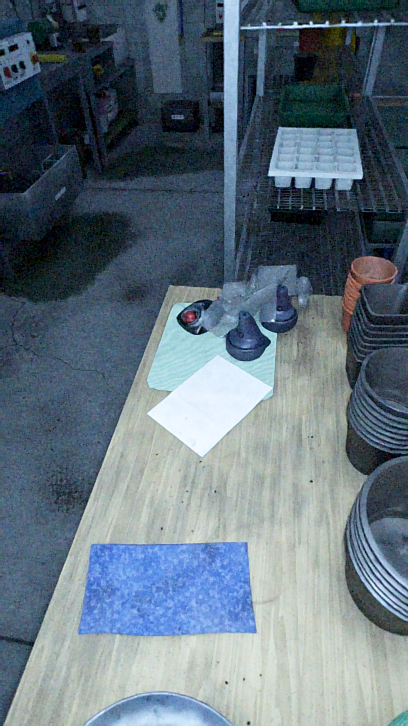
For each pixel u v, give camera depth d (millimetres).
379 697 500
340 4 875
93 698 511
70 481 1645
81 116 4640
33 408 1914
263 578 598
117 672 528
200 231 3001
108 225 3124
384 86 4224
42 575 1404
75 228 3113
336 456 731
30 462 1714
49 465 1700
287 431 773
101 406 1905
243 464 728
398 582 409
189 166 3865
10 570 1419
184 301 1063
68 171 2867
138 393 853
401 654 529
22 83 2570
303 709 496
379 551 428
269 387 843
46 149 2988
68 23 4074
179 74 4441
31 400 1949
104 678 525
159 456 747
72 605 584
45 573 1408
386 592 439
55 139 3039
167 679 521
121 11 4155
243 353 870
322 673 519
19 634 1286
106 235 3019
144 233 3016
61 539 1486
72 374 2055
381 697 500
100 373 2052
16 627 1299
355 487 689
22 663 1233
